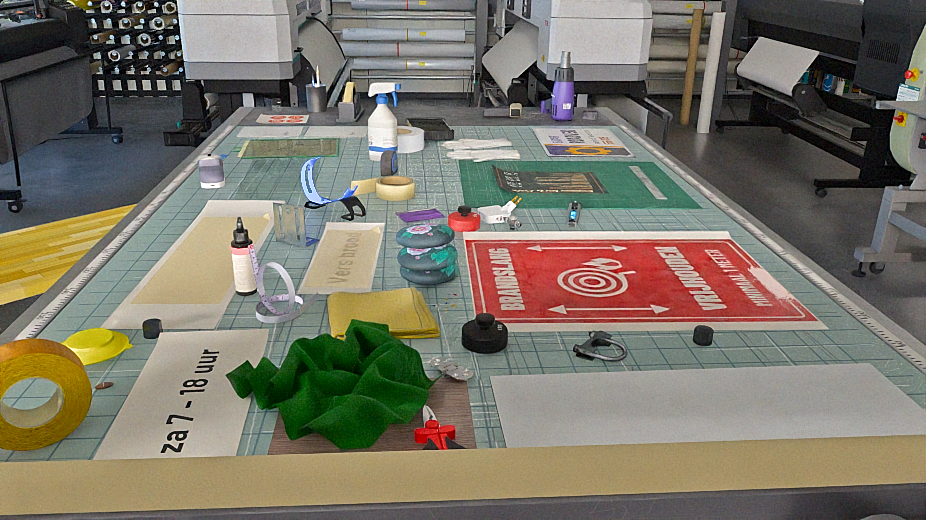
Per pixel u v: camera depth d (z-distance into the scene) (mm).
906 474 472
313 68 4509
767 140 6531
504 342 1174
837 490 344
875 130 4795
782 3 5686
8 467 467
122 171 5311
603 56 4138
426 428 953
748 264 1522
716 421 1000
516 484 457
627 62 4160
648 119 7293
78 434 956
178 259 1501
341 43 7658
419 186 1999
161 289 1368
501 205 1848
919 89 3403
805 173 5540
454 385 1077
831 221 4529
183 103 4496
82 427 970
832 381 1099
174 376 1089
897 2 4246
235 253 1314
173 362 1126
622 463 475
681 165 2243
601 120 2840
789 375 1113
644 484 460
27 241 2827
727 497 340
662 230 1706
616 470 469
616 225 1733
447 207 1836
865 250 3712
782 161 5859
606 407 1027
